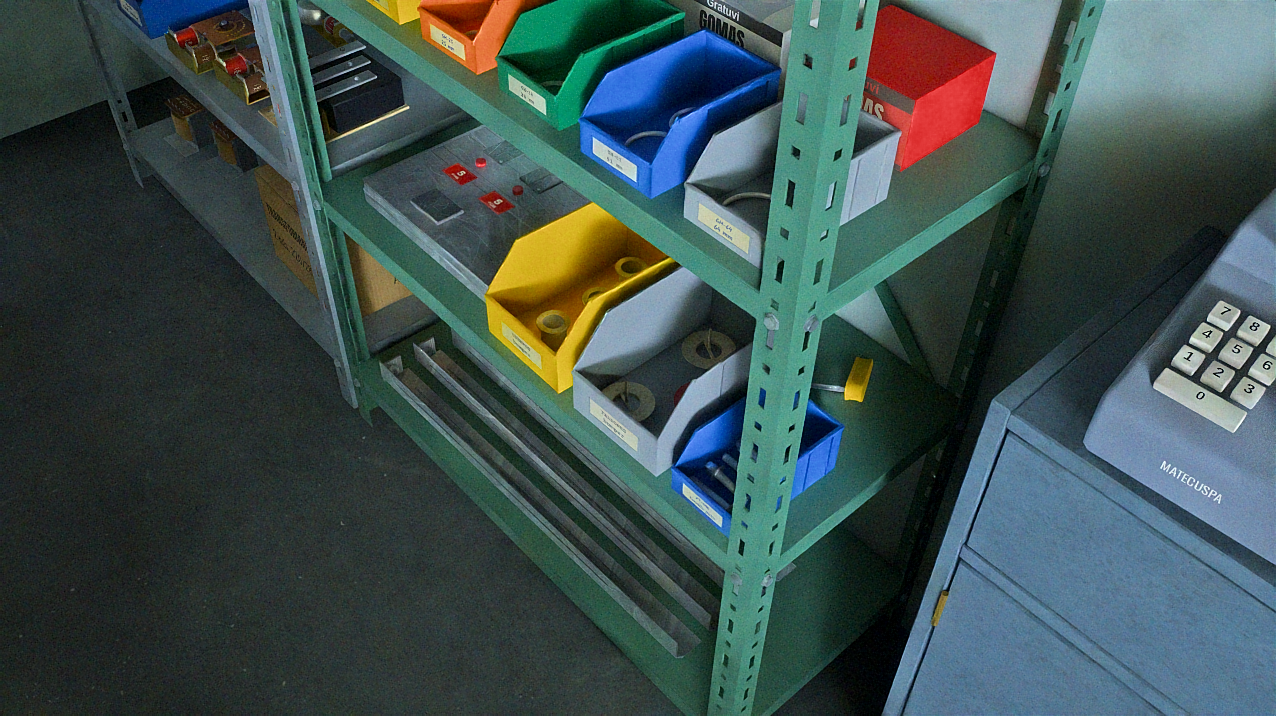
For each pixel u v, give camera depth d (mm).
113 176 2531
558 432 1806
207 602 1748
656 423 1356
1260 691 803
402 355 1972
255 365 2116
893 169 1088
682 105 1157
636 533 1707
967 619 1027
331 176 1695
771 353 982
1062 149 1124
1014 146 1120
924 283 1359
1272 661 782
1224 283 825
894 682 1174
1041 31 1080
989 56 1087
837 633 1593
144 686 1644
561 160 1102
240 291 2263
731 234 985
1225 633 803
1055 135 1103
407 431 1876
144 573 1783
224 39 1917
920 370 1426
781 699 1530
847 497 1284
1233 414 756
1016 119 1149
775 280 929
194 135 2372
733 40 1173
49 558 1799
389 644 1702
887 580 1658
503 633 1720
